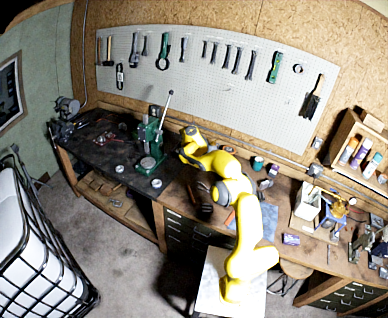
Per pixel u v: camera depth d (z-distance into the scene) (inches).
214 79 53.57
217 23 42.97
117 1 42.55
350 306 53.82
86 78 71.06
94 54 61.10
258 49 43.69
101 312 50.79
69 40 58.08
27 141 62.02
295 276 51.13
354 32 30.80
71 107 67.68
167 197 50.27
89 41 57.11
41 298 26.24
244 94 53.41
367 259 45.31
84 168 95.62
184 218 51.85
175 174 56.62
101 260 65.44
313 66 41.10
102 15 47.48
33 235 27.51
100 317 49.23
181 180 55.39
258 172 63.83
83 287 45.56
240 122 59.55
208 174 59.04
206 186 55.49
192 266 73.19
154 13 44.72
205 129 66.28
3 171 30.56
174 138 69.13
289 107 50.80
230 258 30.77
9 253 19.20
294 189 61.22
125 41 52.96
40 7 22.97
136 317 53.78
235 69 48.37
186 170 58.59
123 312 53.69
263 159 63.03
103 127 67.65
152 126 47.82
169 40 49.28
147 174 53.34
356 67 36.73
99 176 84.62
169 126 70.99
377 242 50.40
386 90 35.89
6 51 21.31
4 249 18.58
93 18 48.79
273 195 57.63
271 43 41.41
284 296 69.06
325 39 35.89
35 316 24.47
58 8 35.68
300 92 46.93
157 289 63.56
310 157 58.69
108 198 77.28
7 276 16.75
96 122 69.54
